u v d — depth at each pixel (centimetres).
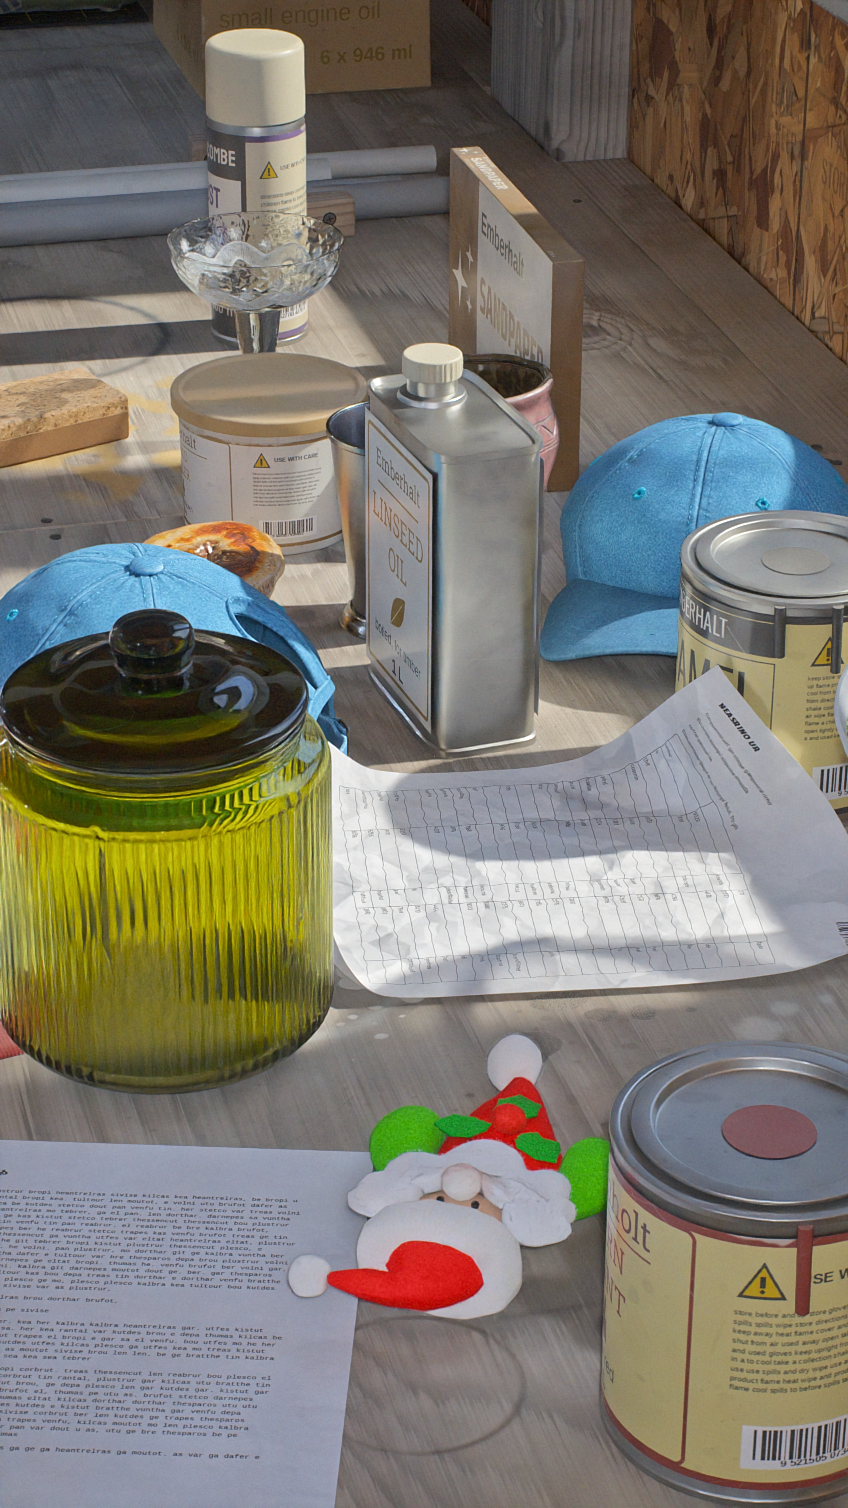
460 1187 122.3
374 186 239.2
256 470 182.7
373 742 164.6
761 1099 113.9
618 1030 140.3
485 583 159.2
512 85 264.5
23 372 211.6
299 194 212.6
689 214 243.3
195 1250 125.8
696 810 157.4
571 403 191.5
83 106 266.7
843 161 211.6
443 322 220.5
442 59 280.1
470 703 162.0
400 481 161.0
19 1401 117.5
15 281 227.7
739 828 155.9
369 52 269.5
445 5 296.9
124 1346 120.4
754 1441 111.4
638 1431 113.9
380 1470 114.4
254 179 210.4
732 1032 140.2
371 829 156.1
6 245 233.8
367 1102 135.2
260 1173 130.4
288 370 188.7
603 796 159.2
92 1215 127.8
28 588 158.0
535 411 184.1
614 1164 111.4
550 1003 142.3
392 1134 128.2
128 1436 115.8
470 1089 136.1
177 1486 113.4
